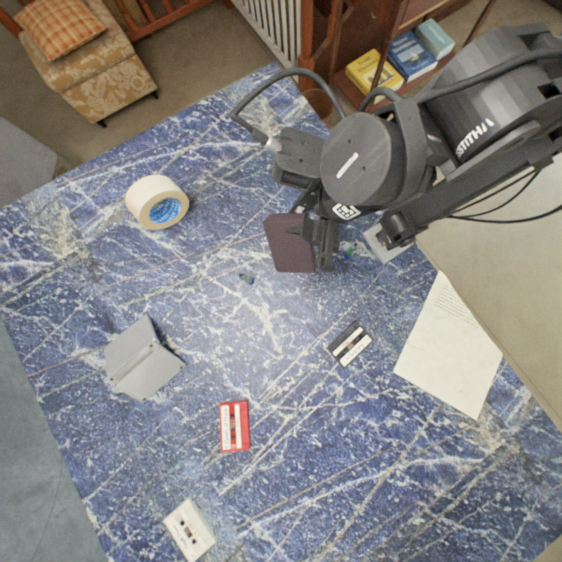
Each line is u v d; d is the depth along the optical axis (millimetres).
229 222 619
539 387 1273
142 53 1627
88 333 569
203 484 516
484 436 535
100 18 1233
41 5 1124
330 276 596
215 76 1598
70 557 446
